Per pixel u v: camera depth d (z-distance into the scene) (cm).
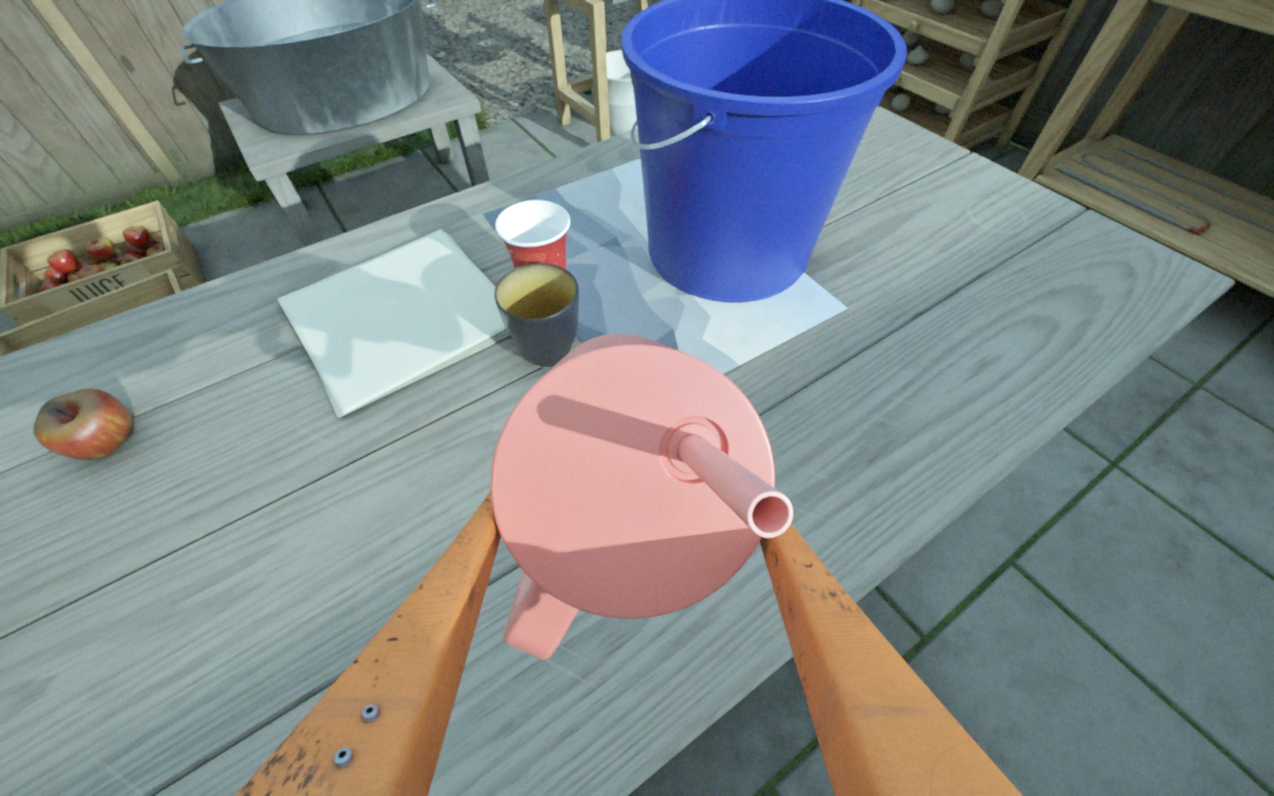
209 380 60.1
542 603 19.0
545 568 16.4
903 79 204.3
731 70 65.5
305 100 157.8
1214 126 181.9
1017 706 107.6
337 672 42.3
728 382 15.8
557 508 16.2
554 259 59.4
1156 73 188.0
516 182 82.6
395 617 12.7
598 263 70.8
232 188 222.3
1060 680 110.2
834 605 13.6
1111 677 110.4
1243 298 175.2
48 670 42.7
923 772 9.8
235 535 49.2
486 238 74.5
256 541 48.8
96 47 185.0
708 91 45.4
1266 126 172.8
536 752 38.9
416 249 71.7
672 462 16.3
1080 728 105.2
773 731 105.7
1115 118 189.1
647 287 67.9
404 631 12.3
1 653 43.5
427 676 11.3
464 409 57.2
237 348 62.9
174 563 47.7
